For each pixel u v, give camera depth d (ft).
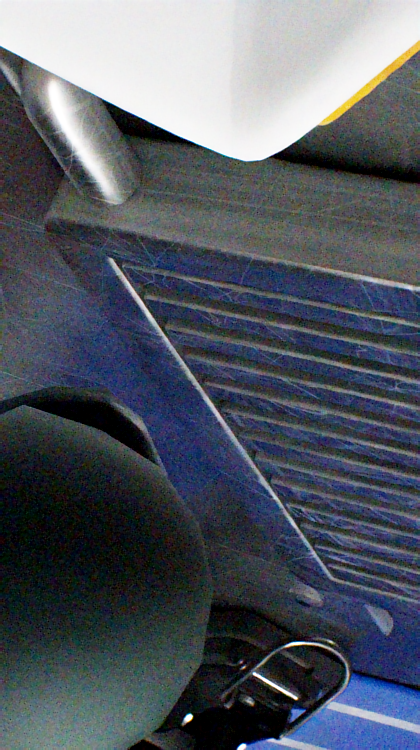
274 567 1.921
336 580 1.700
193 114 0.878
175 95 0.875
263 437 1.471
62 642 0.430
